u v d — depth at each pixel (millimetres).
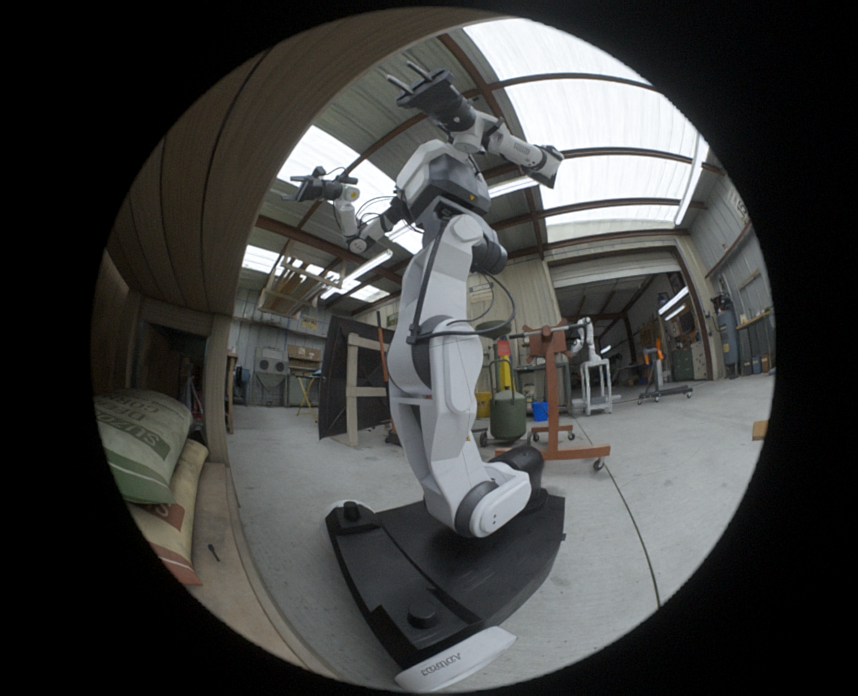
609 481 568
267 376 3714
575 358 12317
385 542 296
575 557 242
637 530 195
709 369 1081
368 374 2267
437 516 336
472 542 313
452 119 208
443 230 364
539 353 1189
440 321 330
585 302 6857
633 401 2239
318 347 5679
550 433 932
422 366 303
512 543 283
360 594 131
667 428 743
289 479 778
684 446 395
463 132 260
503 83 507
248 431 1447
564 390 3034
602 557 185
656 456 523
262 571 140
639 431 986
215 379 442
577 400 3569
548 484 764
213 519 122
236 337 3445
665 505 188
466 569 223
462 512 292
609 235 2605
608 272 2948
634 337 6038
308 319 5424
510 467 442
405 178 508
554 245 3349
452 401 280
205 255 202
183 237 120
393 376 385
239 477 578
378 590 150
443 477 301
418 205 505
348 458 1319
